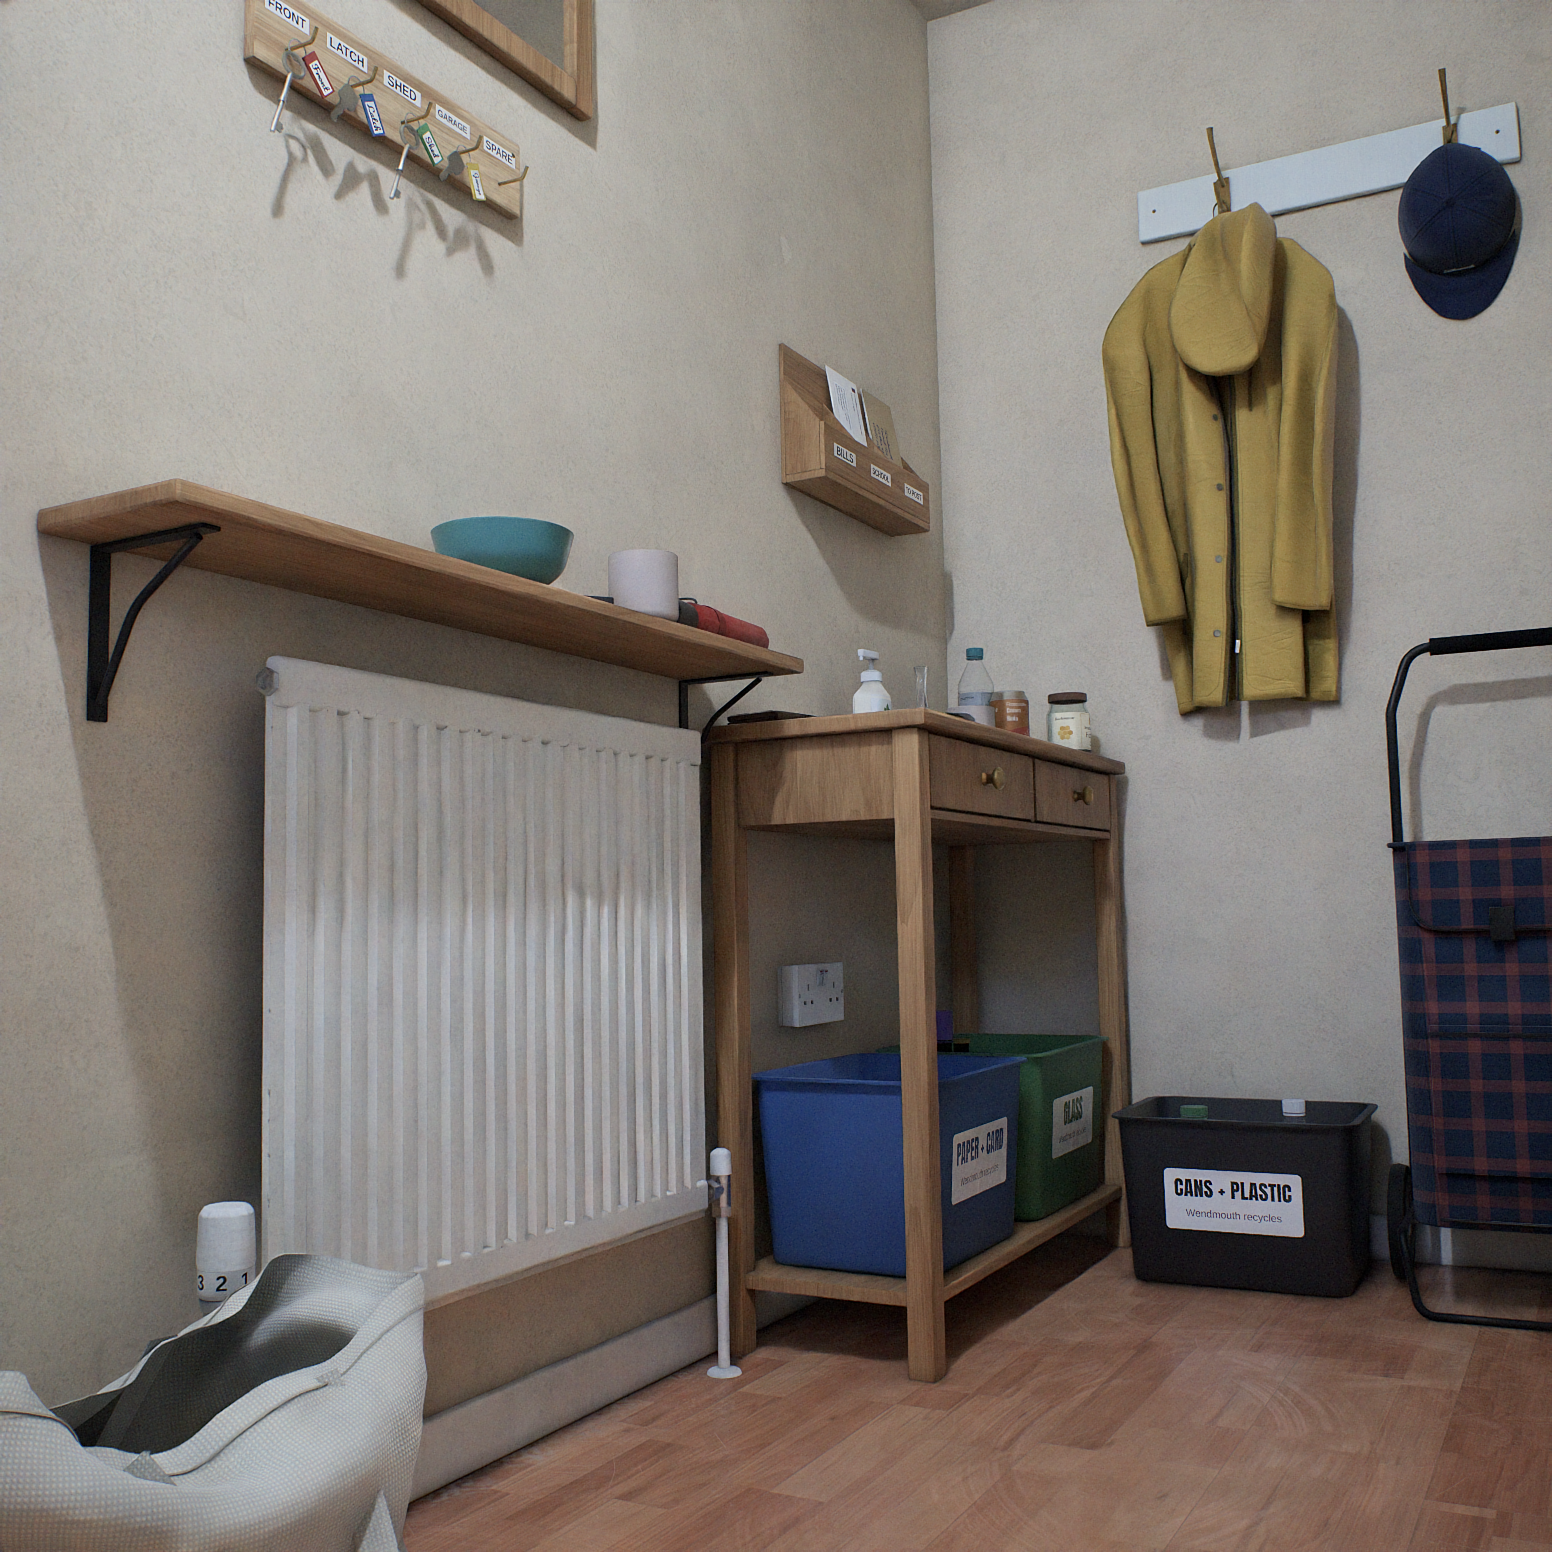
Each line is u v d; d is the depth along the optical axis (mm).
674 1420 1726
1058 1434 1653
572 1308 1757
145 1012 1275
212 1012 1336
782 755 2011
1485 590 2428
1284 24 2643
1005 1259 2082
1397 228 2530
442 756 1507
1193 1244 2289
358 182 1558
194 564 1328
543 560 1553
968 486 2875
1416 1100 2116
